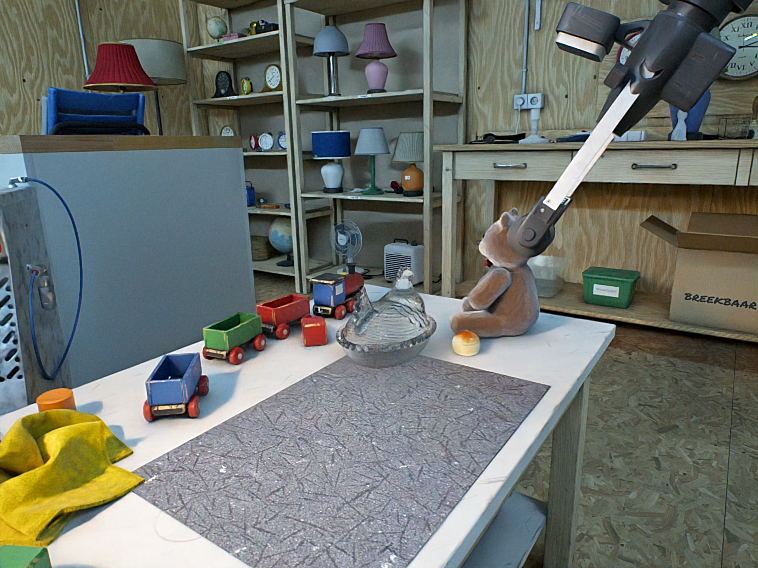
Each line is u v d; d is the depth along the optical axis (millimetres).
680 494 1332
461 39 2675
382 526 461
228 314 1771
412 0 2803
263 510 485
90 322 1275
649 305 2208
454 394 701
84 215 1238
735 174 1721
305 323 878
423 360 813
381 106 3065
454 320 896
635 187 2412
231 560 429
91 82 2661
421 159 2625
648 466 1450
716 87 2143
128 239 1362
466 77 2737
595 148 439
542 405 669
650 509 1281
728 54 403
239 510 486
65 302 1209
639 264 2476
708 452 1506
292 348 877
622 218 2474
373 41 2622
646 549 1156
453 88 2787
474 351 828
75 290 1231
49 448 521
